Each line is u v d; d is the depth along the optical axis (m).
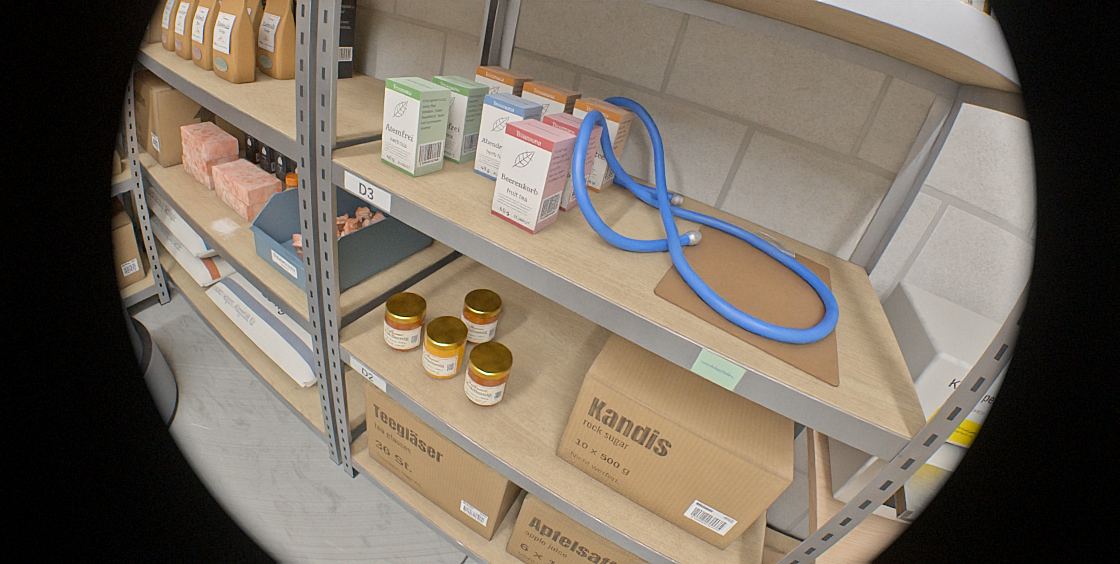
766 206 0.790
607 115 0.686
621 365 0.615
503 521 0.905
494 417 0.717
